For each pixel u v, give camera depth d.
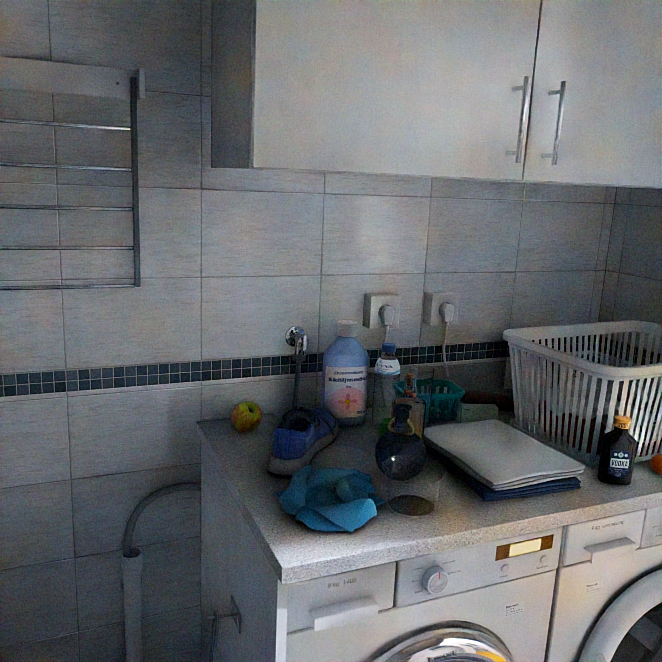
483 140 1.347
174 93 1.408
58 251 1.386
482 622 1.296
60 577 1.544
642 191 1.859
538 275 1.901
